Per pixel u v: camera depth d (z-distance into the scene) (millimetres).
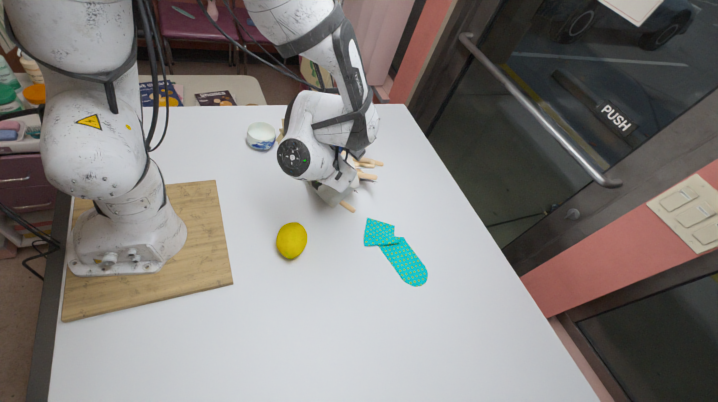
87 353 577
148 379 578
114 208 535
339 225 886
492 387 729
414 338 750
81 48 333
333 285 777
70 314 592
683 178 737
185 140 925
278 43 441
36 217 1289
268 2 383
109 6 324
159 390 572
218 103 1569
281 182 924
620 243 851
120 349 593
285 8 390
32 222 1292
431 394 686
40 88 1076
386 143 1153
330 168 680
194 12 1992
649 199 800
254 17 414
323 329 709
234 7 2167
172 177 840
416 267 866
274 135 953
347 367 675
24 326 1244
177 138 922
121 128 415
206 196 814
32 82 1176
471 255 944
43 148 377
